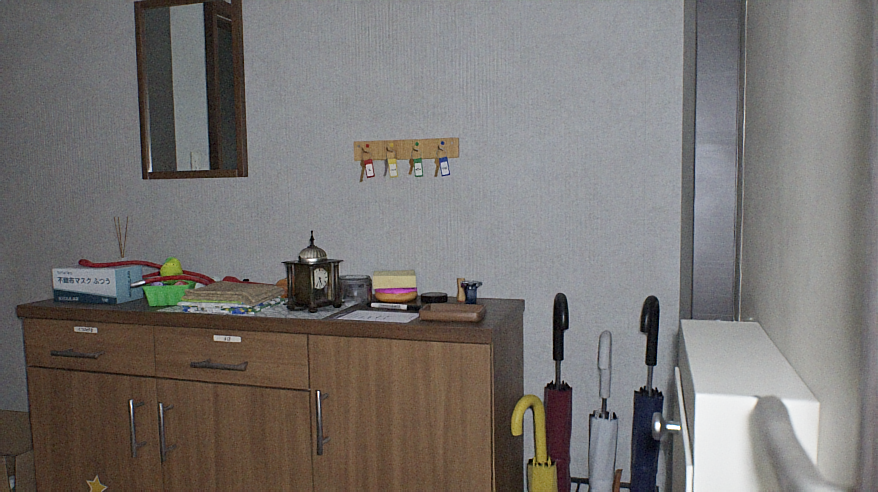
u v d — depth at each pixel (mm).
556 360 1498
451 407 1360
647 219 1559
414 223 1730
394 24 1697
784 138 631
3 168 2125
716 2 956
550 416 1507
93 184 2024
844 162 432
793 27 593
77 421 1659
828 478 457
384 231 1756
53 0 2007
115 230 2015
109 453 1638
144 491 1616
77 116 2019
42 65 2041
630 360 1600
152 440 1594
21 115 2084
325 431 1452
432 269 1727
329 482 1461
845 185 429
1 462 1778
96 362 1623
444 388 1361
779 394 504
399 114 1715
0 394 2220
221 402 1525
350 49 1738
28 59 2056
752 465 501
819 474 267
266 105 1825
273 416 1487
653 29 1517
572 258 1618
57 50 2019
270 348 1474
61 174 2057
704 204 986
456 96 1666
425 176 1709
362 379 1414
